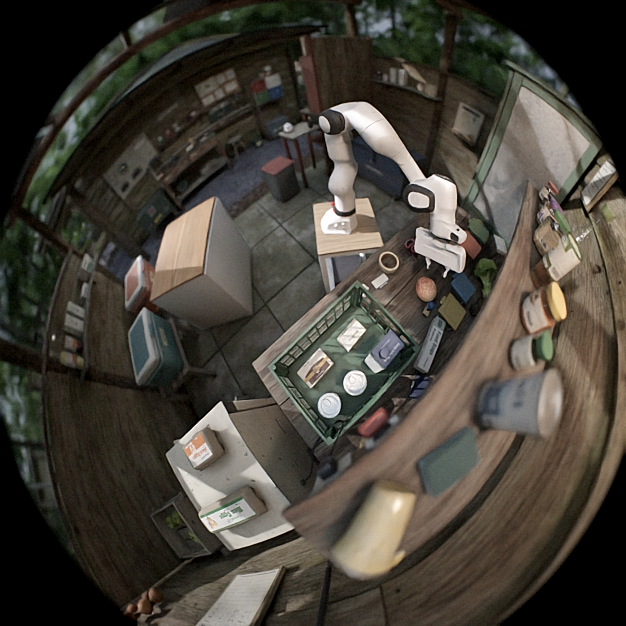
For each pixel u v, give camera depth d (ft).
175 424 4.248
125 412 2.683
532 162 0.906
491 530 0.282
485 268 2.125
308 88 3.790
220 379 5.584
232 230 5.350
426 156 5.430
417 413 0.757
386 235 6.152
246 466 1.640
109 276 3.968
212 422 1.814
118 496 1.148
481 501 0.509
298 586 0.627
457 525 0.503
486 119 2.150
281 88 6.494
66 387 1.164
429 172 5.990
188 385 5.680
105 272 3.747
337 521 0.652
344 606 0.326
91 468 0.944
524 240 0.879
